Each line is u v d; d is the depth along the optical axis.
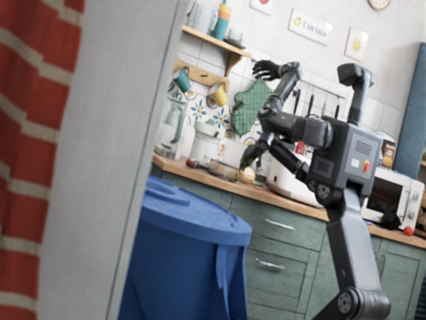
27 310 1.030
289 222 3.970
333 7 4.755
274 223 3.874
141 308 2.079
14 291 1.025
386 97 5.034
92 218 1.137
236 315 2.321
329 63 4.766
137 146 1.173
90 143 1.129
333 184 3.278
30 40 0.983
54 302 1.107
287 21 4.579
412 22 5.115
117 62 1.146
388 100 5.045
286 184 4.056
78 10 1.058
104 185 1.145
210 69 4.308
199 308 2.185
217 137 3.936
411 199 4.653
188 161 3.657
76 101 1.112
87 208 1.131
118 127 1.153
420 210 4.904
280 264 3.963
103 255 1.150
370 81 3.472
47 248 1.097
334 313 3.128
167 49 1.192
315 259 4.077
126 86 1.157
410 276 4.475
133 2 1.154
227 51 4.360
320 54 4.725
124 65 1.153
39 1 0.986
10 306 1.021
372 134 3.433
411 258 4.469
